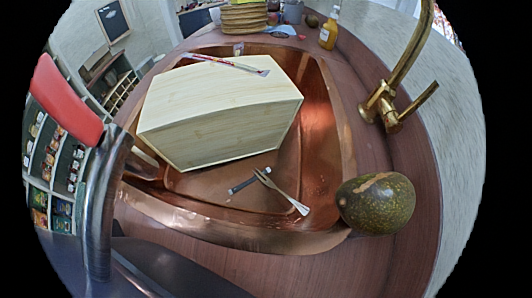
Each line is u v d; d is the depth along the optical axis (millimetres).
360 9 161
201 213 141
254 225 135
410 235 68
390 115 124
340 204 110
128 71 955
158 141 173
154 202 133
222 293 62
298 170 315
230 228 125
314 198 214
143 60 1279
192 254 110
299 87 388
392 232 58
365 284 73
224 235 121
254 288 93
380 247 97
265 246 116
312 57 286
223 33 372
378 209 72
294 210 271
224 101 170
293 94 189
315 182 225
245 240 119
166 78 194
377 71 179
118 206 124
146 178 68
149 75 267
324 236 117
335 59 292
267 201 285
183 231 120
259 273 103
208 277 77
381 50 158
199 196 288
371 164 154
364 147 166
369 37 182
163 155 209
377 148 165
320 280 92
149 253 70
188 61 324
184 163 262
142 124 145
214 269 103
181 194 286
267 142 296
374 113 169
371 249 99
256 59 234
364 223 79
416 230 61
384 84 126
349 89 227
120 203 126
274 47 298
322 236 117
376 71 183
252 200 286
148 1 632
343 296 72
